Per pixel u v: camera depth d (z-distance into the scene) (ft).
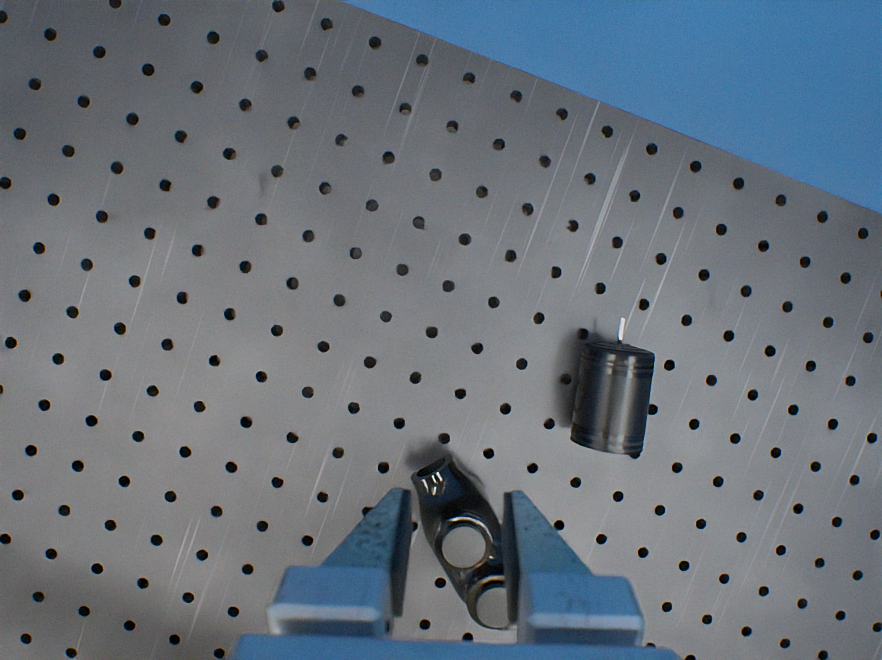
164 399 0.953
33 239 0.921
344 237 0.943
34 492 0.957
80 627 0.981
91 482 0.960
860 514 1.028
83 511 0.964
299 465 0.973
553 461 0.993
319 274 0.947
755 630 1.039
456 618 1.010
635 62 0.773
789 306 0.997
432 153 0.938
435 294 0.958
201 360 0.950
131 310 0.938
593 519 1.005
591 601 0.317
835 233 0.980
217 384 0.955
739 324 0.986
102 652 0.987
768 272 0.981
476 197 0.947
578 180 0.952
